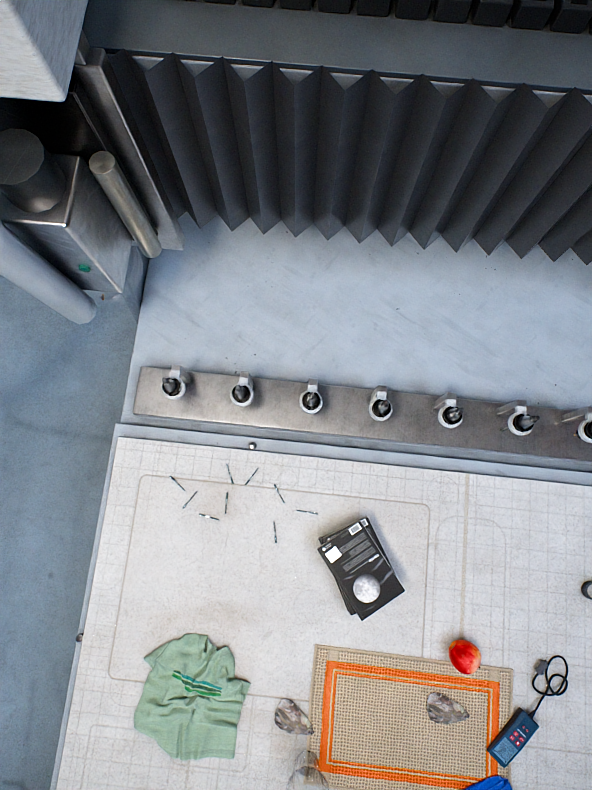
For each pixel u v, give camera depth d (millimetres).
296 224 1185
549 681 1321
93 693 1328
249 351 1575
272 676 1334
